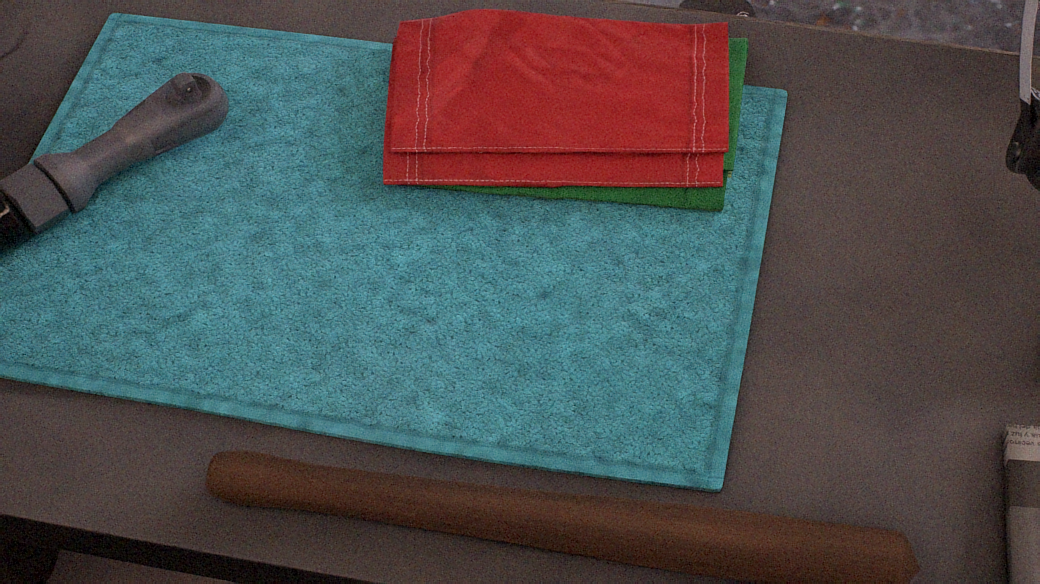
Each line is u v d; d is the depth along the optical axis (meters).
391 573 0.853
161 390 0.919
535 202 0.996
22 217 0.961
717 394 0.911
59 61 1.083
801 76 1.062
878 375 0.921
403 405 0.910
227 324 0.946
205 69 1.070
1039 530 0.846
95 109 1.050
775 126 1.030
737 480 0.882
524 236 0.981
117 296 0.959
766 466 0.887
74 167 0.971
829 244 0.978
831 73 1.063
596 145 0.995
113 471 0.892
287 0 1.114
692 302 0.949
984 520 0.864
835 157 1.020
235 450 0.899
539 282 0.960
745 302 0.948
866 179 1.009
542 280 0.961
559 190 0.991
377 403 0.911
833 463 0.888
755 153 1.017
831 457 0.890
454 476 0.887
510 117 1.011
